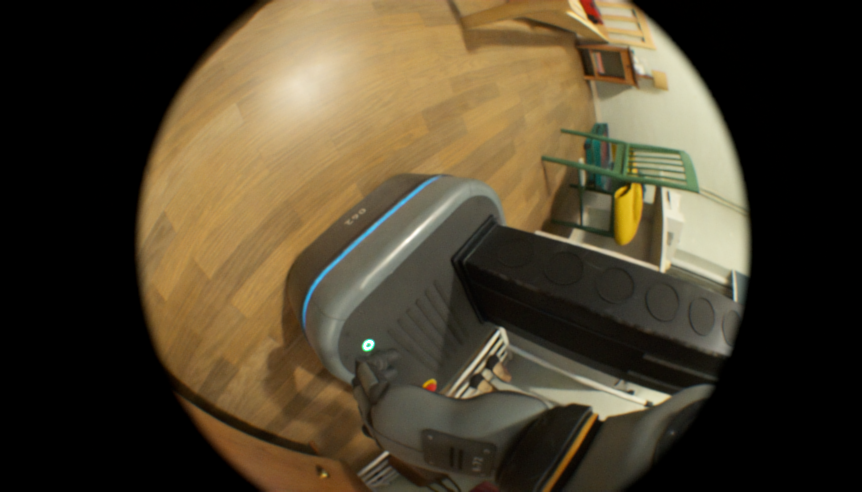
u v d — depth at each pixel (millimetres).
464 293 475
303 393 514
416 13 440
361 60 415
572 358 390
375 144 523
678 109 1109
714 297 157
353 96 442
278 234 416
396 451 105
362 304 314
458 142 704
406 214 383
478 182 431
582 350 344
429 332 429
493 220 469
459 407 102
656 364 216
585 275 308
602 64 1401
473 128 733
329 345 291
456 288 453
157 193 164
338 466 444
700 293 180
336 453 636
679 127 1236
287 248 438
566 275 322
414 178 483
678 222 959
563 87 1212
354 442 698
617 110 1759
